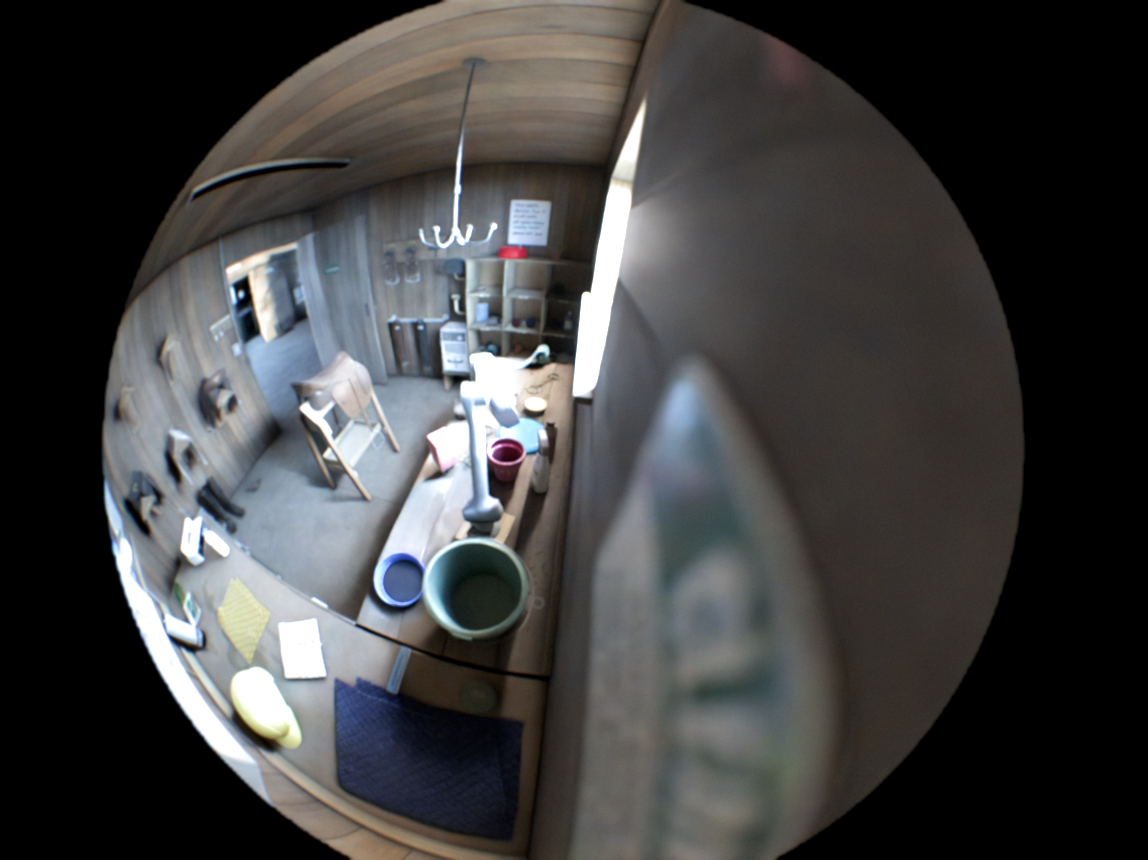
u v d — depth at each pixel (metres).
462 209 1.864
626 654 0.124
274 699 0.238
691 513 0.096
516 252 1.965
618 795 0.059
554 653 0.573
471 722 0.456
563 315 2.601
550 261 2.000
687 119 0.093
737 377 0.086
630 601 0.142
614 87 0.382
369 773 0.235
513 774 0.356
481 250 2.169
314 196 1.123
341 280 2.040
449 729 0.423
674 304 0.155
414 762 0.318
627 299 0.330
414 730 0.394
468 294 2.193
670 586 0.099
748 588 0.055
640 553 0.144
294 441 2.132
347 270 1.974
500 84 0.375
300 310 5.049
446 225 1.968
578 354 0.772
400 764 0.299
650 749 0.062
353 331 2.487
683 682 0.066
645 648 0.104
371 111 0.321
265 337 4.035
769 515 0.055
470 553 0.687
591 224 1.959
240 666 0.258
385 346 2.908
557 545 0.810
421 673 0.532
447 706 0.480
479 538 0.673
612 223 1.068
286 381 2.935
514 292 2.300
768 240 0.059
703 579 0.077
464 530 0.885
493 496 1.015
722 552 0.071
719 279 0.097
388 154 0.882
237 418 1.485
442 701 0.487
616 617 0.159
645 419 0.204
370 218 1.792
